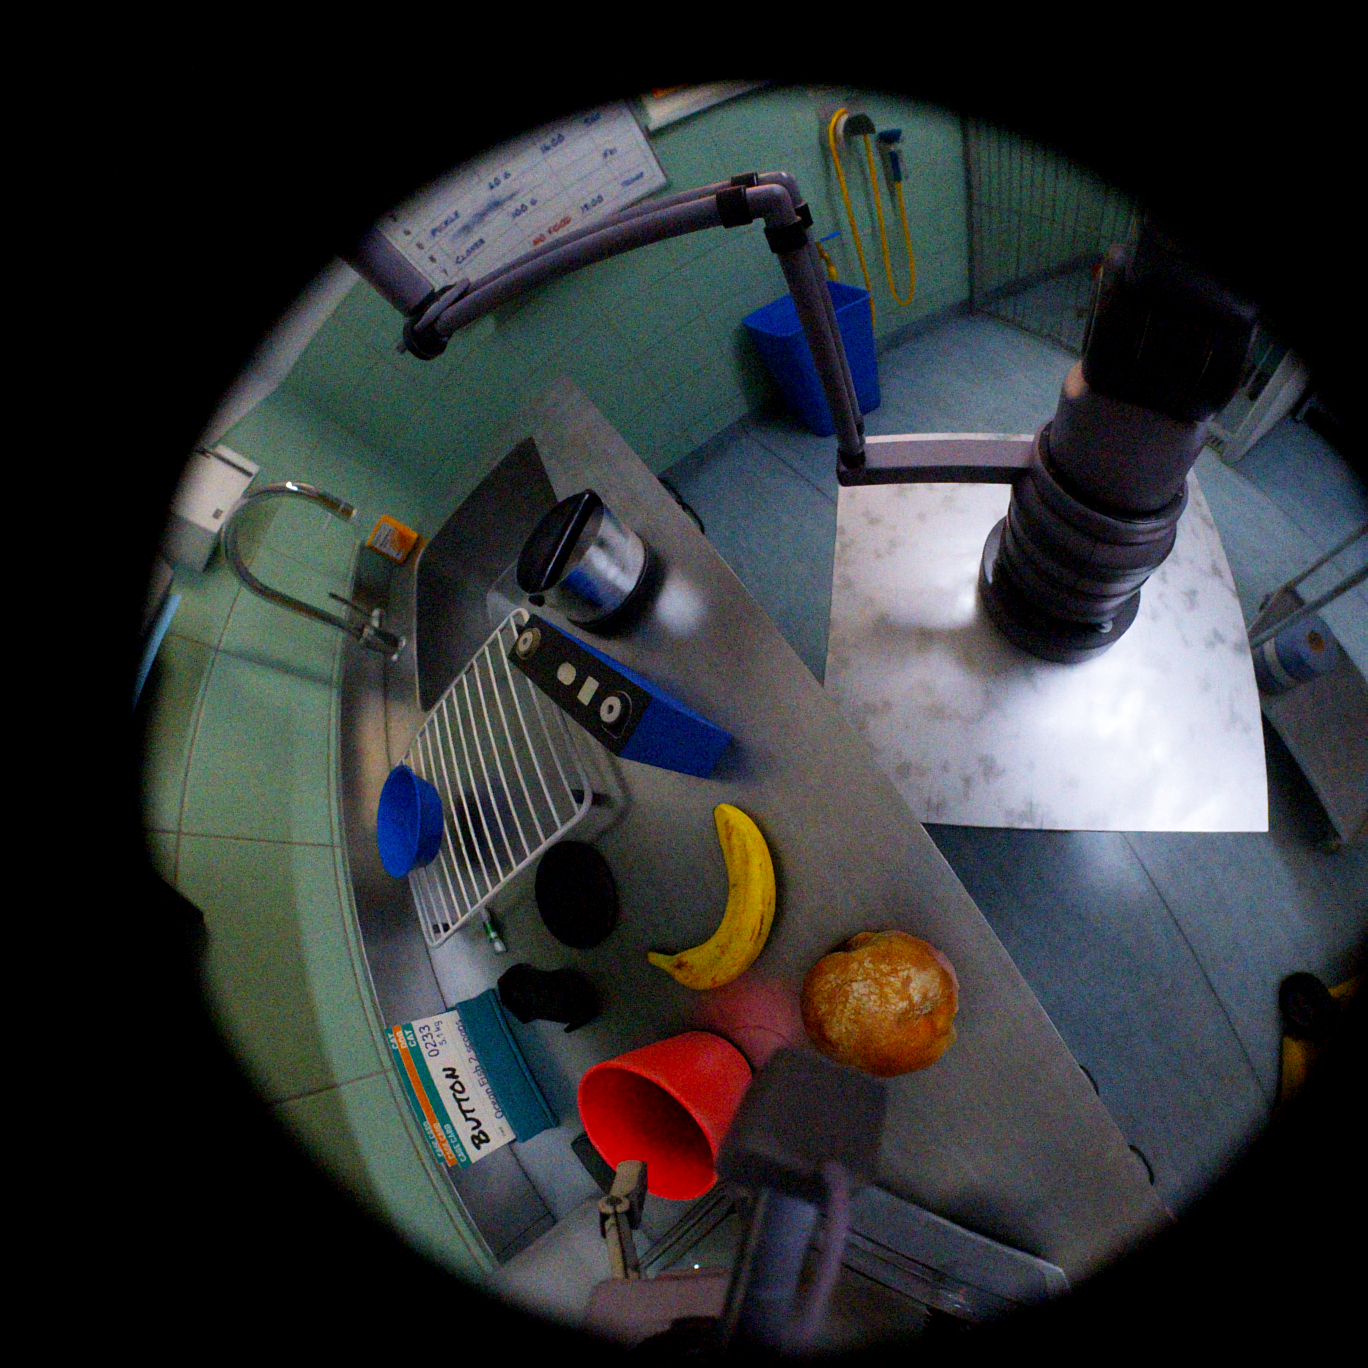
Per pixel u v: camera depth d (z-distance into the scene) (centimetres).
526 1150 29.6
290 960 24.9
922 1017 19.7
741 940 25.9
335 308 47.4
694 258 90.0
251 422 41.5
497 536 74.9
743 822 28.7
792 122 56.6
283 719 37.7
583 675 25.0
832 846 28.5
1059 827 39.4
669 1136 21.8
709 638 35.5
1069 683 42.2
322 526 57.2
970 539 49.8
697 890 30.8
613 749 22.9
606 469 47.7
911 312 138.8
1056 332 128.7
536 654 27.1
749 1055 26.4
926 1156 20.3
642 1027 29.5
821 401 132.3
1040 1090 19.4
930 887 25.8
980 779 43.5
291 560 47.2
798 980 26.9
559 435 56.1
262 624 38.4
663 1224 23.6
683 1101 17.9
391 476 89.1
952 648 47.7
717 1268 6.0
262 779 31.5
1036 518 30.0
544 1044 31.9
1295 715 64.9
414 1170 21.1
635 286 90.7
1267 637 60.1
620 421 132.2
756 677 33.3
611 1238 7.3
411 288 14.5
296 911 28.5
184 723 23.2
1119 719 39.3
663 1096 25.2
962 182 84.1
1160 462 18.7
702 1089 19.7
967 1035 22.3
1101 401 18.7
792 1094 5.5
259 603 38.7
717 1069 22.5
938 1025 19.7
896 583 51.8
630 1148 19.7
